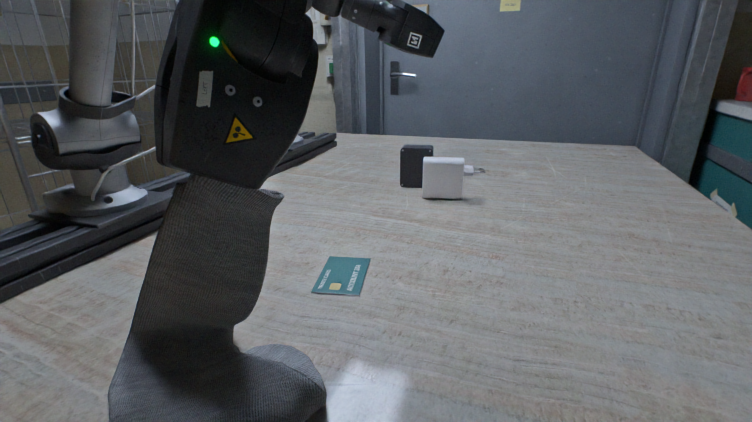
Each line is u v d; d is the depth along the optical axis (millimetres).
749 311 383
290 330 366
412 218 627
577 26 1514
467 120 1783
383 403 286
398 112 1889
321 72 1744
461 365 321
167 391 288
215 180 267
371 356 332
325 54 1709
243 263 293
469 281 444
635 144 1567
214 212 274
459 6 1640
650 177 826
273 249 528
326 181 833
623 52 1489
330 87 1752
